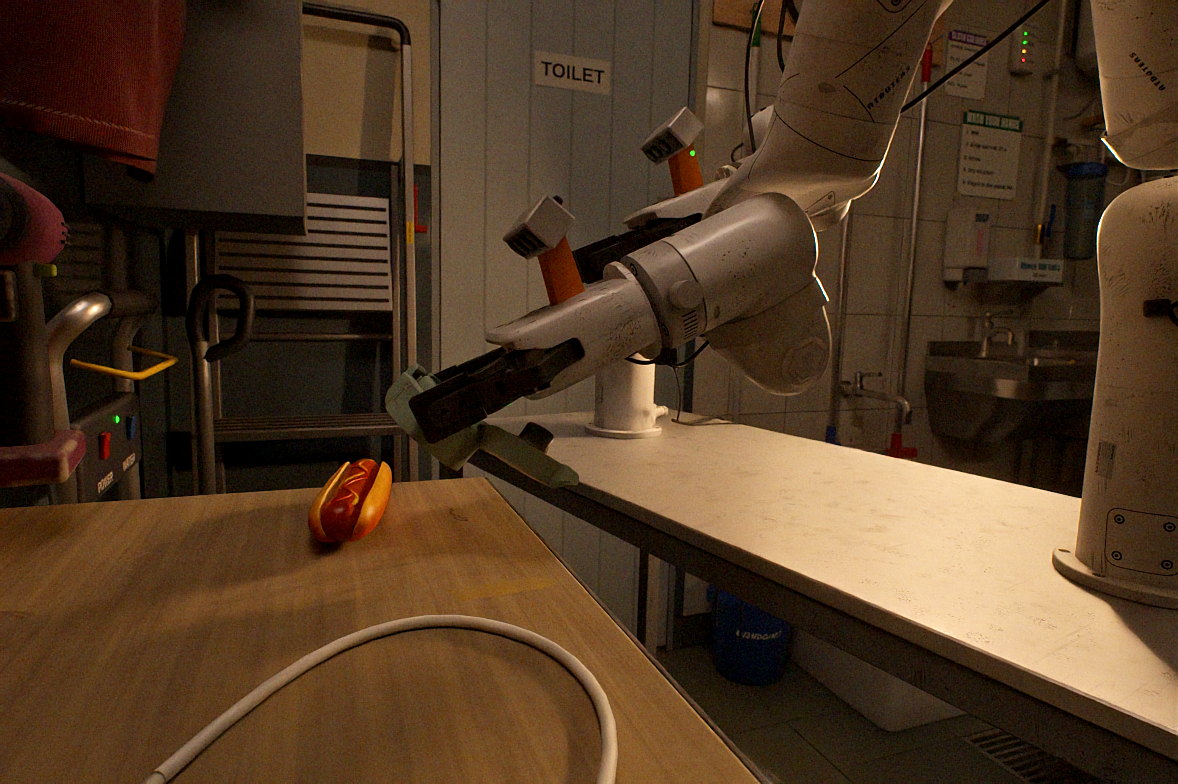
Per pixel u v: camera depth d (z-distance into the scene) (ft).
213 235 4.888
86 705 0.918
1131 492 1.729
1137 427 1.712
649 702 0.959
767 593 1.925
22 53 1.999
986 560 1.956
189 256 4.633
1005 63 7.406
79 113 2.093
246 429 4.784
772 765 5.149
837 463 3.133
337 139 5.180
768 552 1.973
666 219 2.074
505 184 5.668
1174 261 1.643
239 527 1.630
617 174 6.002
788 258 1.627
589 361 1.476
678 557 2.235
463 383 1.441
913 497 2.596
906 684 5.547
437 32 5.333
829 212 2.341
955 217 7.241
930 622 1.557
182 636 1.108
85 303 2.099
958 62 7.162
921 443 7.656
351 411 5.458
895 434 7.230
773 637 6.126
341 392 5.414
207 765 0.808
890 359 7.351
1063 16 7.438
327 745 0.849
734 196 1.804
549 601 1.274
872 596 1.689
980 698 1.447
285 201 3.448
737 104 6.331
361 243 5.143
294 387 5.288
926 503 2.520
